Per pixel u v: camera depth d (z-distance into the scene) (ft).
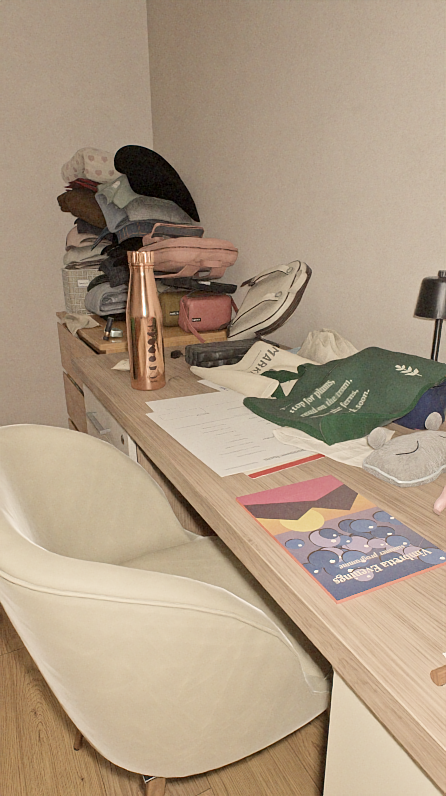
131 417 3.078
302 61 4.211
